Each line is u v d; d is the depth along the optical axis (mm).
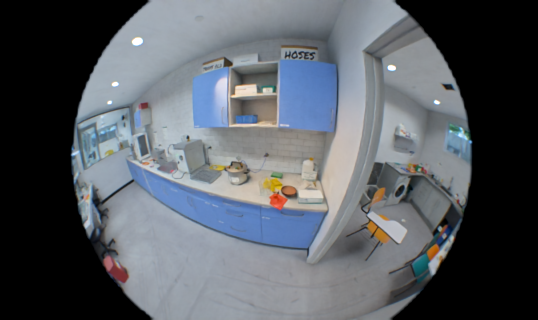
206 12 317
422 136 1360
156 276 438
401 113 1453
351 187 602
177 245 1058
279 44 935
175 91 1359
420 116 1221
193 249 1096
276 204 950
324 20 467
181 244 1101
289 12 445
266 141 1406
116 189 1340
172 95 1395
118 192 1397
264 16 512
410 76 574
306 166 1236
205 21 431
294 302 579
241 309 474
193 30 495
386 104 1525
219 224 1312
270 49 978
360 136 506
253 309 494
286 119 966
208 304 432
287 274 942
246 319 355
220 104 1017
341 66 649
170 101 1443
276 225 1084
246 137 1435
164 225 1293
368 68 347
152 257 663
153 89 1409
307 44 878
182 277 641
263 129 1359
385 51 208
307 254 1165
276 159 1466
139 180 1803
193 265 868
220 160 1641
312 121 929
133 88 963
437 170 834
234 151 1540
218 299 537
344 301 433
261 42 951
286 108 932
